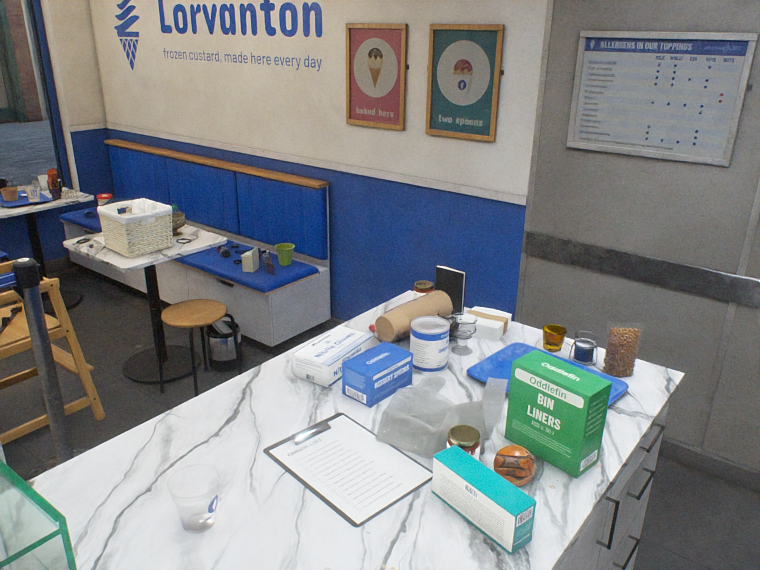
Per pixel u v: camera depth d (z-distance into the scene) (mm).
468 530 1182
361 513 1213
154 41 4275
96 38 4687
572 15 2562
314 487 1280
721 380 2620
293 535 1164
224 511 1219
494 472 1199
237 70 3860
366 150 3422
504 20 2742
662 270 2626
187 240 3301
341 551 1130
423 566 1101
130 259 3019
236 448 1401
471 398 1607
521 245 3011
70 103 4684
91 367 2996
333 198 3677
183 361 3561
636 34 2423
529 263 3012
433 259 3358
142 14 4270
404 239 3440
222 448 1401
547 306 3020
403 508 1234
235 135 4046
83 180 4904
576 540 1200
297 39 3494
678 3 2321
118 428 3008
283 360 1776
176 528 1175
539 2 2628
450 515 1218
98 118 4877
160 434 1445
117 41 4536
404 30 3043
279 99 3713
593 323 2899
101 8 4539
